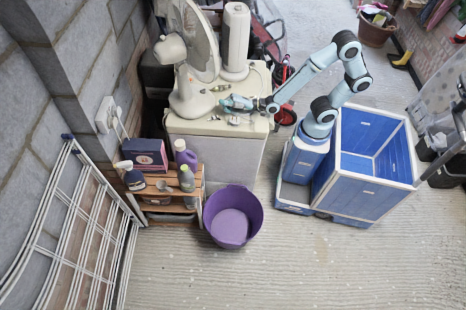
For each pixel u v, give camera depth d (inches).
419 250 77.12
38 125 35.73
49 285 36.86
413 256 76.02
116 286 66.87
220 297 67.56
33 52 31.88
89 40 40.14
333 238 78.07
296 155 67.55
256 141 57.82
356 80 51.78
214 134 56.11
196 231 76.54
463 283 72.73
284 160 78.00
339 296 69.19
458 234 80.66
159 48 43.12
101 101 46.65
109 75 49.03
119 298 65.32
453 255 76.79
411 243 78.28
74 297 46.43
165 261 71.49
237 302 67.16
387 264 74.48
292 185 78.65
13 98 30.71
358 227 80.41
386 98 113.22
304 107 106.65
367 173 81.82
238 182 73.15
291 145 69.36
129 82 70.90
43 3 29.08
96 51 42.93
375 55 130.35
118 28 60.55
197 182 61.30
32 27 29.18
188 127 54.59
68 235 41.12
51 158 39.41
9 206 31.05
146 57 74.11
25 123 33.00
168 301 66.08
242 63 59.79
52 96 38.28
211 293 67.94
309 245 76.50
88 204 52.32
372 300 68.78
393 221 82.10
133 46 71.62
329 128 61.57
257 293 68.66
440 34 104.56
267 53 91.30
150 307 64.89
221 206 78.43
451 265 75.10
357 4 153.87
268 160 91.57
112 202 59.71
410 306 68.24
